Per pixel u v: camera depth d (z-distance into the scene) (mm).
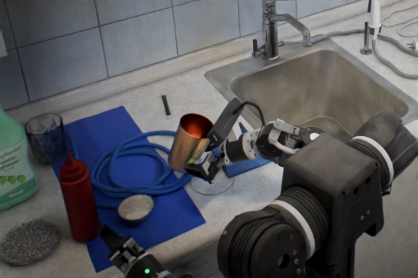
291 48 1940
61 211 1340
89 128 1580
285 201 931
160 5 1716
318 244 926
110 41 1671
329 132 1966
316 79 1974
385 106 1775
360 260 1704
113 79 1703
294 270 890
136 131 1578
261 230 874
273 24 1830
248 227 890
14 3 1491
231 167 1458
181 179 1415
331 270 963
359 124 1905
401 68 1850
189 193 1390
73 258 1231
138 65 1748
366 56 1907
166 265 1314
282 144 1269
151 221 1316
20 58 1549
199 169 1277
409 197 1725
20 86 1576
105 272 1203
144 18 1703
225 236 894
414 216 1777
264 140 1274
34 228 1274
